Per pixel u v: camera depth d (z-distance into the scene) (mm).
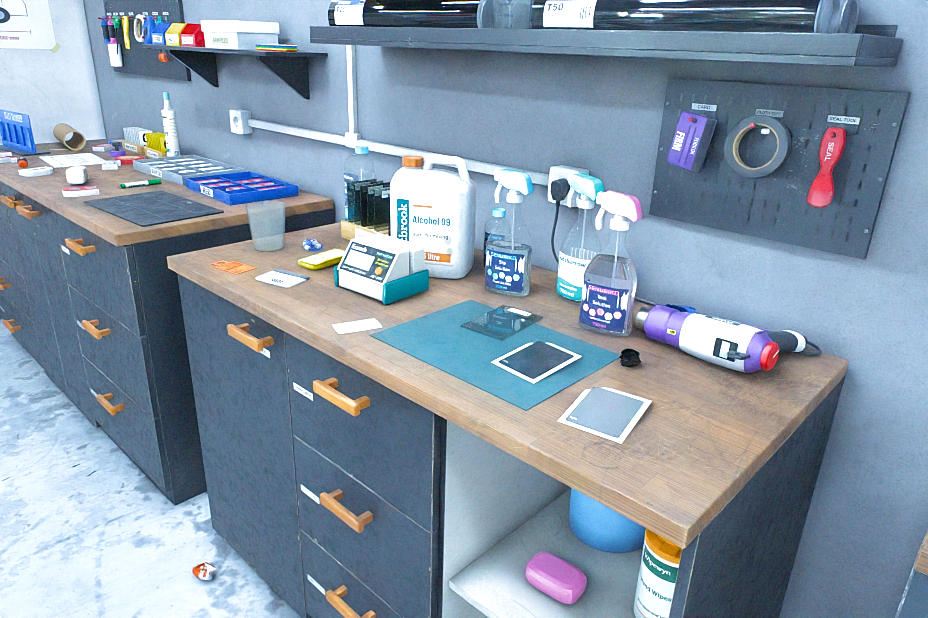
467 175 1517
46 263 2371
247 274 1550
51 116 3322
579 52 1192
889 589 1286
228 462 1766
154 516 2056
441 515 1182
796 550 1372
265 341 1400
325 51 2071
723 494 842
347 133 2064
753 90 1215
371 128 2011
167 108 2633
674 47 1071
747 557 1048
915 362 1158
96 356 2226
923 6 1028
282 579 1710
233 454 1728
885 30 1067
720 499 838
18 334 3021
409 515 1218
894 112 1075
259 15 2270
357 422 1263
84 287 2122
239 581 1822
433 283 1533
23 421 2529
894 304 1158
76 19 3285
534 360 1155
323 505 1447
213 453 1826
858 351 1217
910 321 1147
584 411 1006
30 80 3217
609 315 1264
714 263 1366
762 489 993
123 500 2122
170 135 2661
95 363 2255
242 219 1999
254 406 1565
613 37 1139
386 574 1331
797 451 1102
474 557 1292
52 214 2166
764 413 1027
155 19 2674
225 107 2585
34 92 3242
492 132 1687
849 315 1213
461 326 1300
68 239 1985
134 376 1995
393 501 1244
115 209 1977
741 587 1078
